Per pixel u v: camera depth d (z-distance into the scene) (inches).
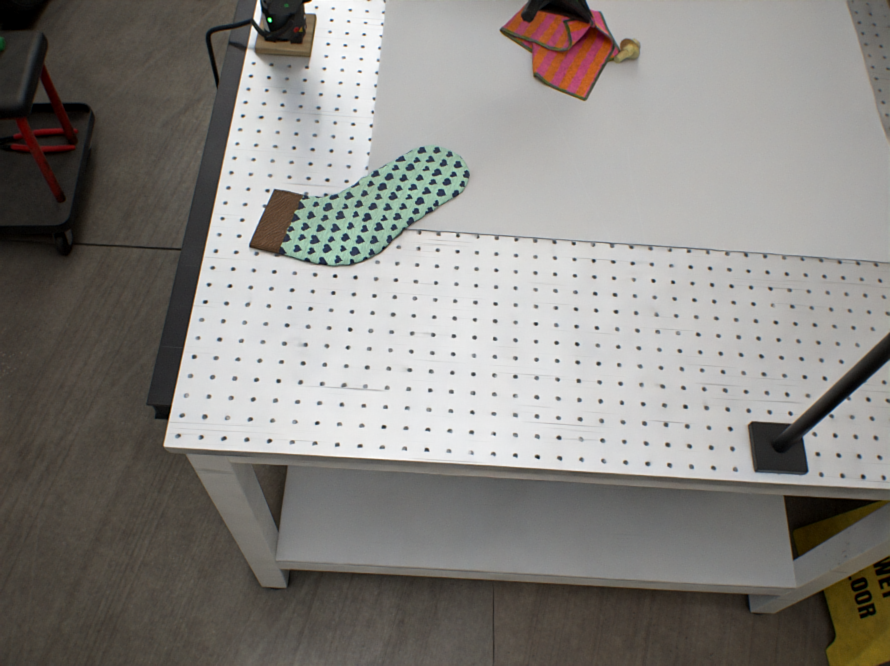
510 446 38.63
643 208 45.36
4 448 68.76
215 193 44.31
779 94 49.97
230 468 41.10
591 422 39.45
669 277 43.52
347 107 47.48
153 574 64.93
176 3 93.58
